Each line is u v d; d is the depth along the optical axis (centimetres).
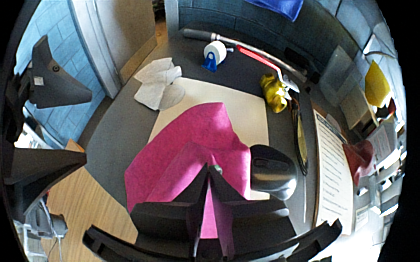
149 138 19.3
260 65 31.8
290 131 21.8
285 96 23.0
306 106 26.1
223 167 15.3
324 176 16.7
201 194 8.0
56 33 39.6
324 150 19.5
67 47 60.1
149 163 16.6
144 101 21.3
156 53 31.5
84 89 7.4
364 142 14.9
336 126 22.5
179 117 19.8
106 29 85.7
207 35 33.4
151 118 21.2
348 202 12.7
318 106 26.6
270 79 22.8
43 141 38.5
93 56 87.1
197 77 26.8
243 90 25.9
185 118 19.8
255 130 21.1
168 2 41.4
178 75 25.5
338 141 21.1
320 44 28.8
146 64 28.8
